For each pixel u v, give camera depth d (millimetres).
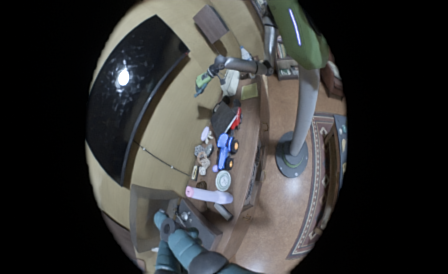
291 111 984
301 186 524
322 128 450
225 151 454
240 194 361
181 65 555
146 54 277
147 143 404
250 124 505
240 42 1361
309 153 579
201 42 681
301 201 436
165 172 494
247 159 424
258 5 431
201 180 553
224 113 563
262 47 1212
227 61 370
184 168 615
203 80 444
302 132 394
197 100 701
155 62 343
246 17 824
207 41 743
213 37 644
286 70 1189
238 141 510
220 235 267
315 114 601
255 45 1261
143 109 332
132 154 315
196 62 663
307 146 608
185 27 503
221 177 462
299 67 196
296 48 124
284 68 1239
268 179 890
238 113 512
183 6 383
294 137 531
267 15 161
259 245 492
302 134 404
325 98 398
